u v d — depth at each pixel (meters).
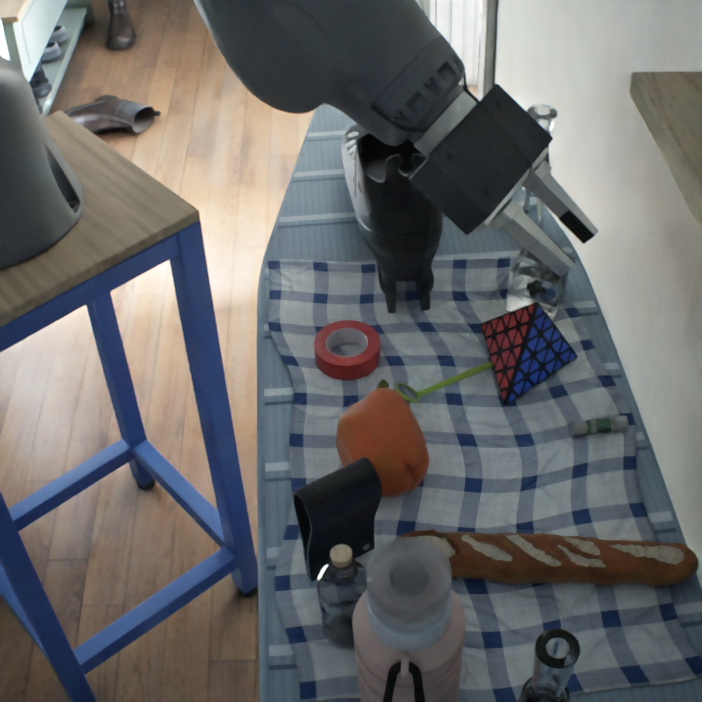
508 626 0.747
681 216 0.981
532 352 0.908
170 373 2.242
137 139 3.004
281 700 0.708
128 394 1.819
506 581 0.767
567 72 1.416
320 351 0.951
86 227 1.234
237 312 2.389
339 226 1.134
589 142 1.325
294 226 1.137
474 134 0.815
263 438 0.902
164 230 1.228
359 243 1.109
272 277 1.068
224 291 2.449
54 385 2.224
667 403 1.058
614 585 0.769
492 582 0.777
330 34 0.759
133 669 1.690
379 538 0.814
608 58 1.198
